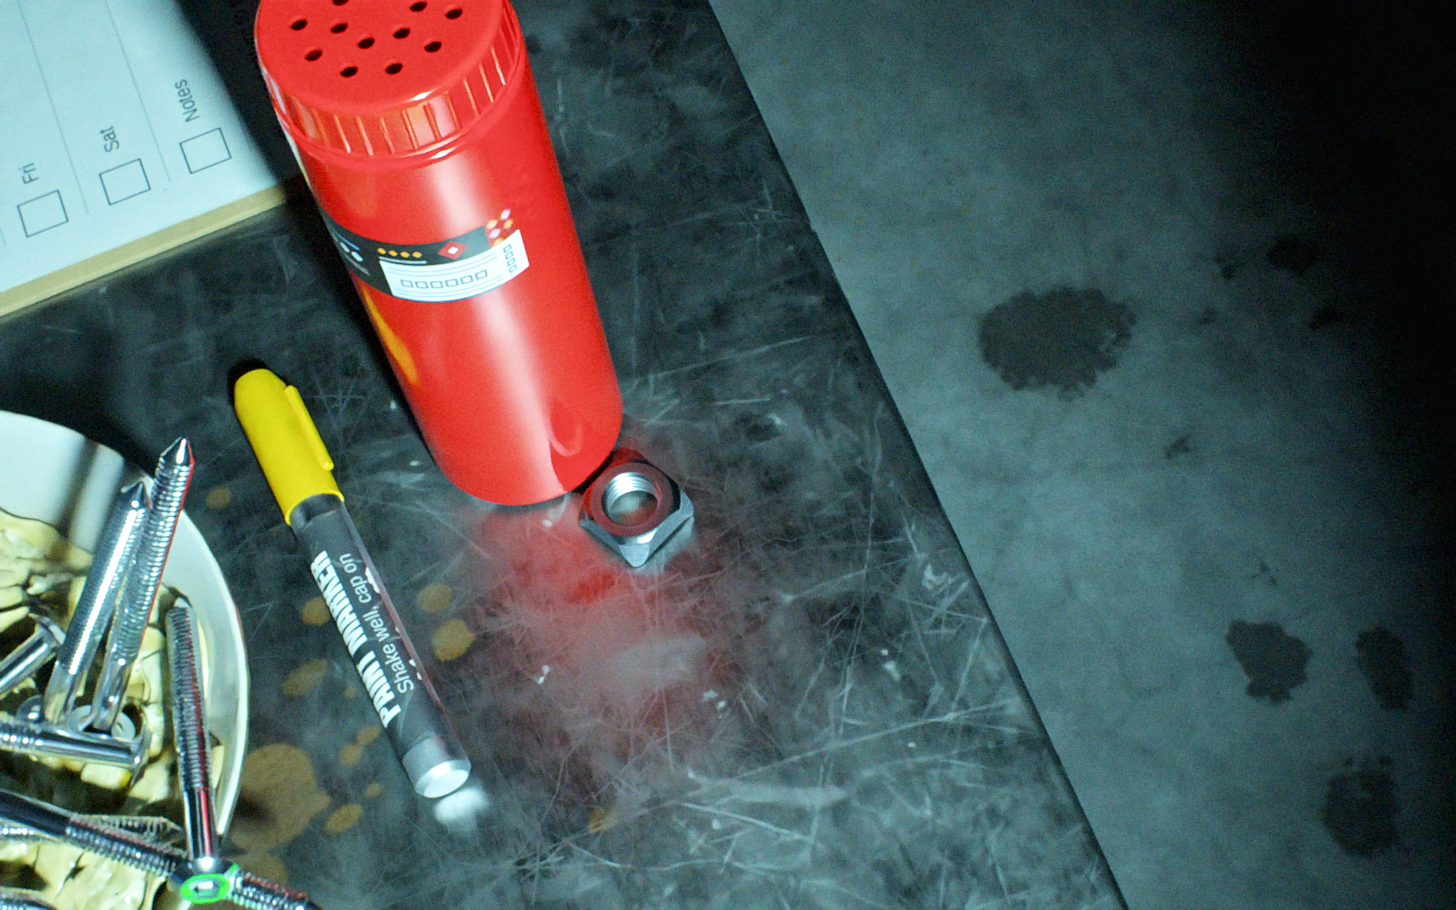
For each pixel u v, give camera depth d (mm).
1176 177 1700
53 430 543
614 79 652
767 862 526
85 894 495
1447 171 1677
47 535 555
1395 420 1574
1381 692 1473
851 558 564
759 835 530
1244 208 1679
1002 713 539
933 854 523
